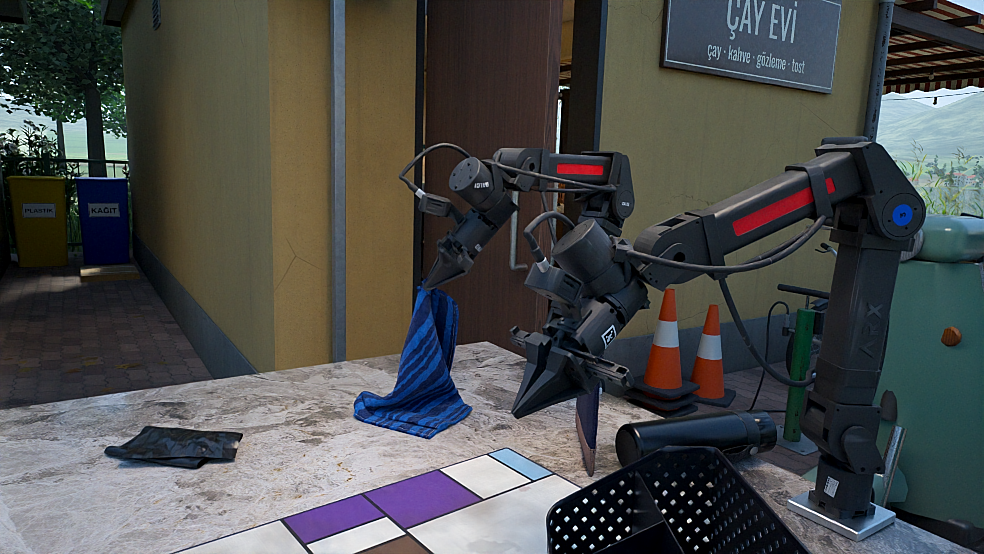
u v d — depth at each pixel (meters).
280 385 1.215
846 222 0.759
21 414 1.039
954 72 7.947
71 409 1.066
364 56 2.403
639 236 0.748
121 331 4.381
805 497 0.828
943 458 1.651
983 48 5.570
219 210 3.123
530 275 0.665
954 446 1.633
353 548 0.702
